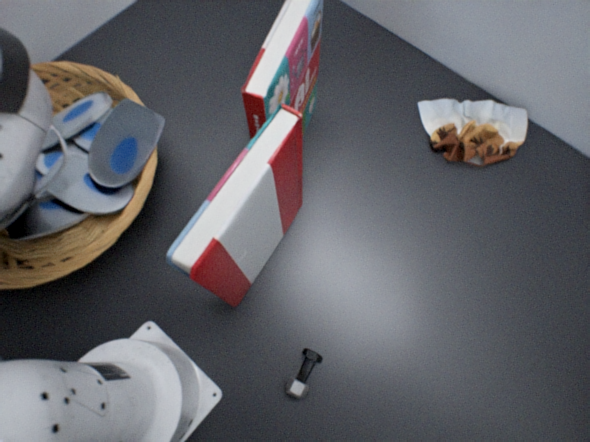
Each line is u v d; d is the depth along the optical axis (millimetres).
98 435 251
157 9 641
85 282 477
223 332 457
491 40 519
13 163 266
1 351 447
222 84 586
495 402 433
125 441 304
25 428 186
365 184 528
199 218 295
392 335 458
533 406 431
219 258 308
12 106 261
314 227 505
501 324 463
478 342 456
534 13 456
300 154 379
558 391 437
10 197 270
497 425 424
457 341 456
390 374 442
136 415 310
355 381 439
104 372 290
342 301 472
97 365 296
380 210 515
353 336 457
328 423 424
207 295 473
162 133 554
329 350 451
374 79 593
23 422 187
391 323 463
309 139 553
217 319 463
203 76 591
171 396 364
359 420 425
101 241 430
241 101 575
